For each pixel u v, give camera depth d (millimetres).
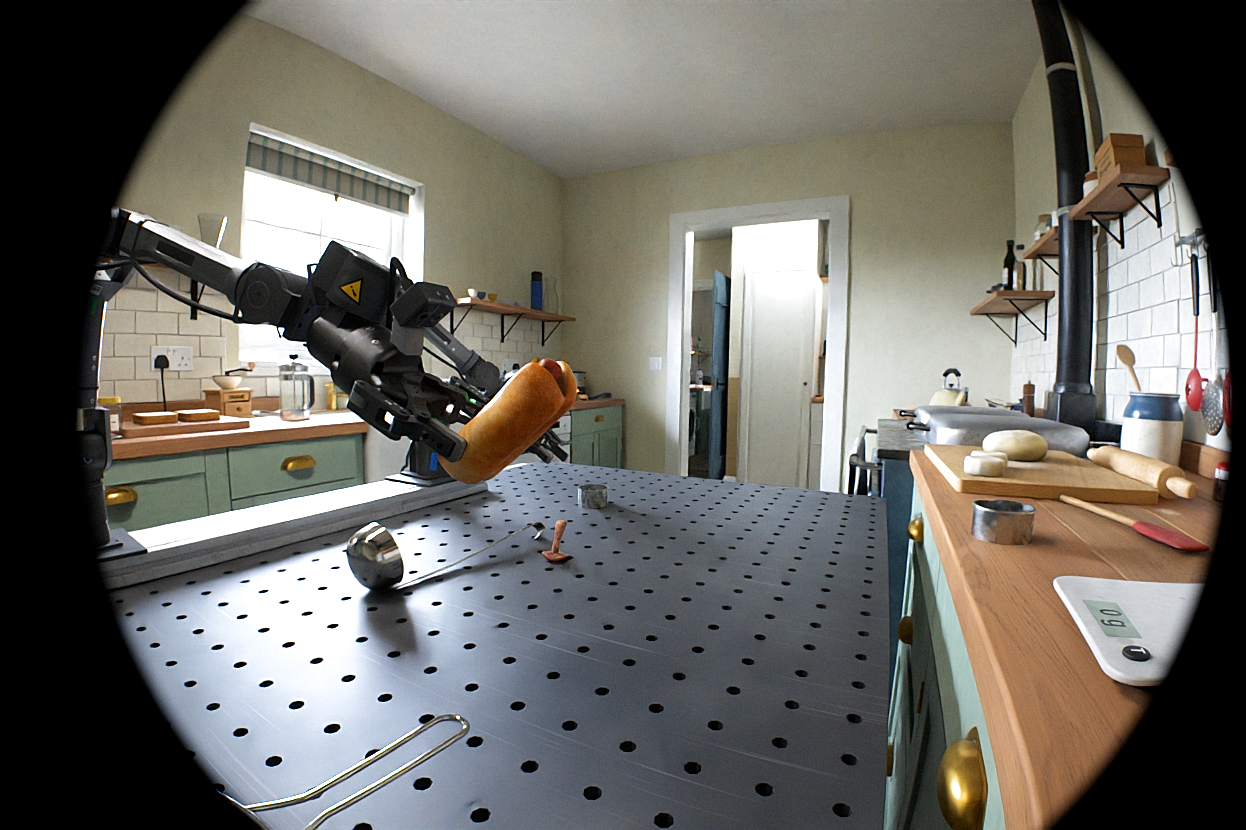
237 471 1270
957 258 2591
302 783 284
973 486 726
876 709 390
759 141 2931
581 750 345
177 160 1451
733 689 428
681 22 1867
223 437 1223
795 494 1149
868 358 2820
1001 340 2527
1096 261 1425
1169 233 951
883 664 457
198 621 470
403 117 2329
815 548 788
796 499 1103
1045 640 301
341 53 1962
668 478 1300
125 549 518
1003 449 890
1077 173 1338
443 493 1029
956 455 960
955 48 1878
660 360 3349
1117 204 1159
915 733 682
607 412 3152
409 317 437
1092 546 476
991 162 2477
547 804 294
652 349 3379
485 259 2936
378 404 398
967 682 400
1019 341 2369
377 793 288
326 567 653
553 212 3514
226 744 301
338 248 460
